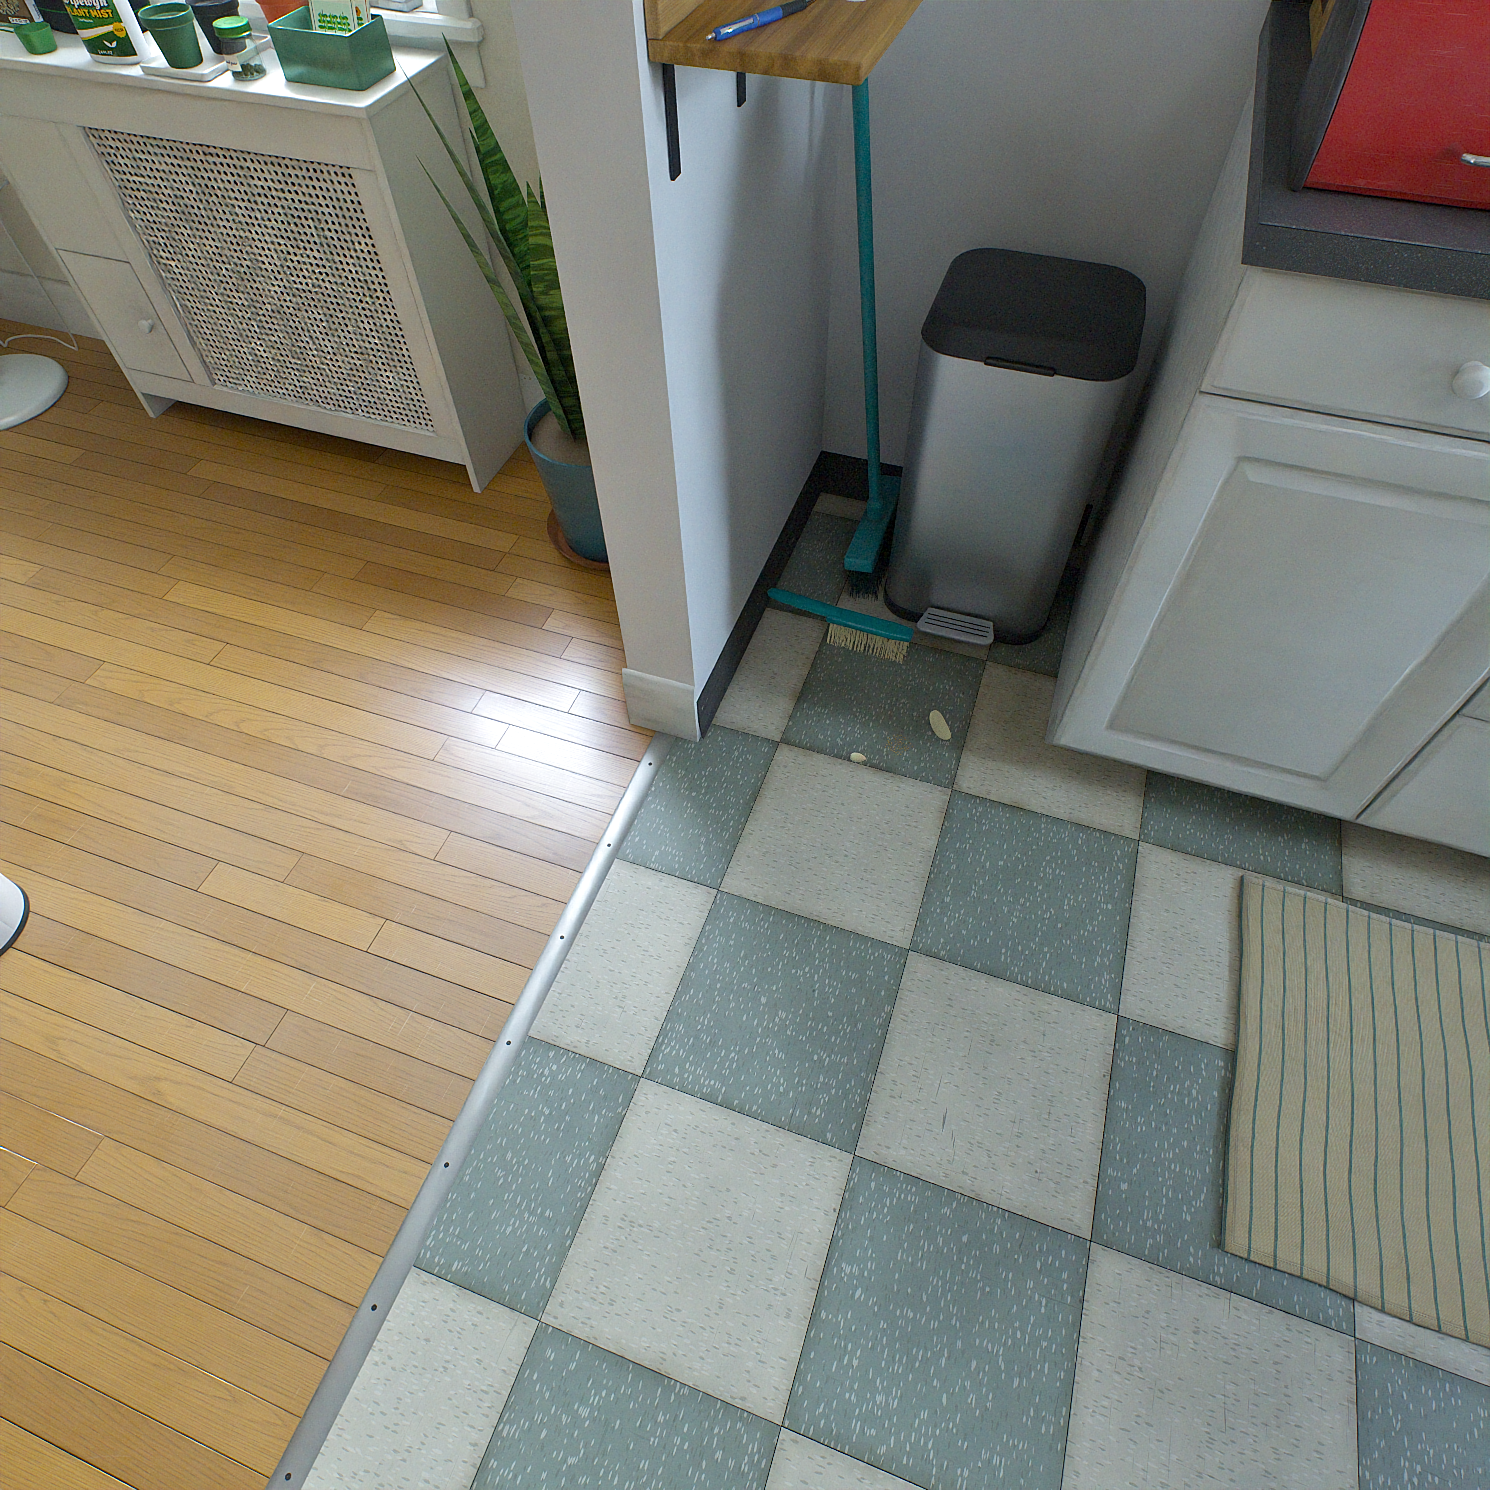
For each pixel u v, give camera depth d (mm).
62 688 1733
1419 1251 1146
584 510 1779
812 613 1822
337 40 1433
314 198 1633
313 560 1933
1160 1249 1158
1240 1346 1097
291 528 1994
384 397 1946
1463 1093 1260
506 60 1576
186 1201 1206
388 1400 1077
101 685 1736
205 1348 1110
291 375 1992
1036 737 1634
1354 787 1345
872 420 1654
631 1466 1038
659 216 958
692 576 1367
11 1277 1157
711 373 1221
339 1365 1095
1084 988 1360
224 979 1387
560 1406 1071
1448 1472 1025
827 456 1969
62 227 1870
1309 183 869
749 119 1118
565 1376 1088
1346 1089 1265
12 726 1680
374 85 1499
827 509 2007
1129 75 1308
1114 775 1584
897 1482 1026
